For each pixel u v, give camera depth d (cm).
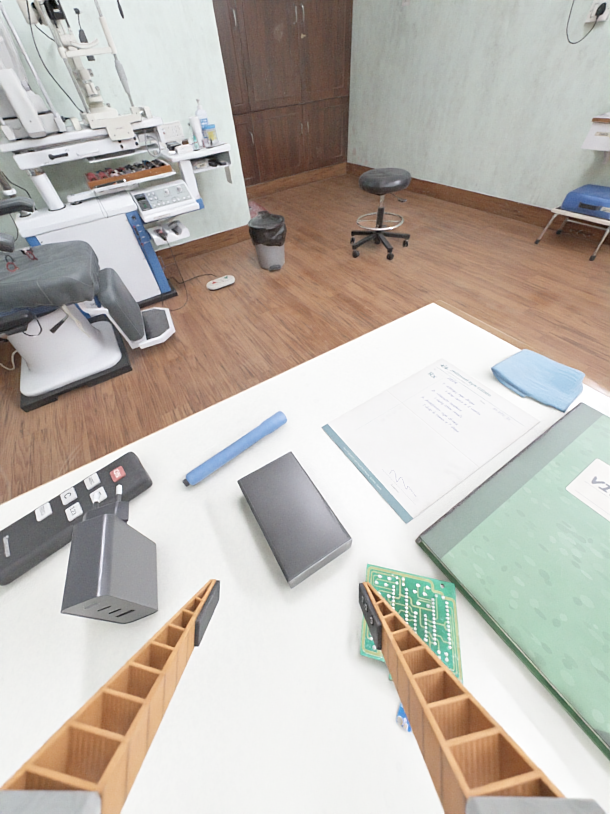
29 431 141.3
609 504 26.6
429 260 218.6
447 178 286.2
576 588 22.8
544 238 226.3
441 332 46.5
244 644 23.5
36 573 28.2
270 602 25.2
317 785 18.7
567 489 27.7
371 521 28.8
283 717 20.7
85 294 132.8
